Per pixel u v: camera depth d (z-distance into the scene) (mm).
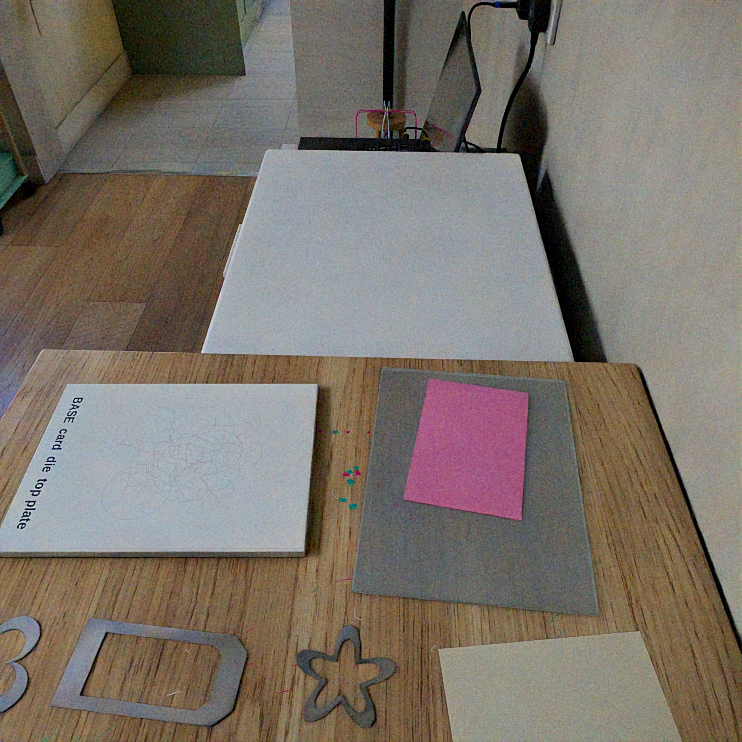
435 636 382
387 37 1488
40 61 2547
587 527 435
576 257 747
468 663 371
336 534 431
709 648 378
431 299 648
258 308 638
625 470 469
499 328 618
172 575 410
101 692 360
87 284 2113
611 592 402
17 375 1815
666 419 495
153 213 2424
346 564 415
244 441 476
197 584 405
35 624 386
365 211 764
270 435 481
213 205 2466
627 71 597
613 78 635
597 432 494
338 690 361
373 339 606
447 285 664
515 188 802
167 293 2082
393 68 1546
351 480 462
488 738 343
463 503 444
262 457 466
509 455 473
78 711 353
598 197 672
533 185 984
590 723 349
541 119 942
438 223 746
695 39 463
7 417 503
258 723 349
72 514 432
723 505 409
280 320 625
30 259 2212
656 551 422
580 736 344
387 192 794
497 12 1379
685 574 411
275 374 537
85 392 511
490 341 605
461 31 1007
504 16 1288
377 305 641
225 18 3200
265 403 503
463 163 847
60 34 2693
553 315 631
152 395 509
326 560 417
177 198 2502
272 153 865
